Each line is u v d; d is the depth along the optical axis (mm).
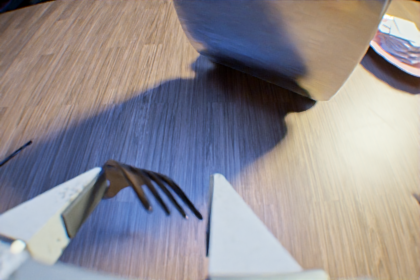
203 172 301
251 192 281
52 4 677
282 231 250
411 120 328
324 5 170
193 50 456
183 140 332
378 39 456
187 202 69
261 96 375
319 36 196
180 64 432
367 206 255
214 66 424
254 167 301
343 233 240
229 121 348
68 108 382
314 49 212
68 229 67
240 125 343
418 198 250
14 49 528
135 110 370
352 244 230
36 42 533
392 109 345
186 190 287
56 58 477
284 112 353
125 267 233
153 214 270
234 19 237
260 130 336
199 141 330
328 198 268
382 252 219
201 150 321
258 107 361
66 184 81
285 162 303
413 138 307
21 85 432
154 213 271
